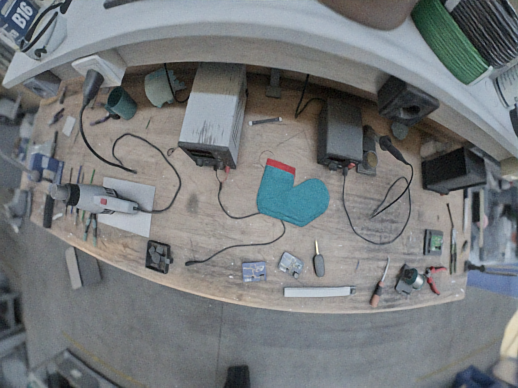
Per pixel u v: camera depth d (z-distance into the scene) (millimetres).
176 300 1346
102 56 212
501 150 232
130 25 171
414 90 190
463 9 98
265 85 592
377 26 162
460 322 1271
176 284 513
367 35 168
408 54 167
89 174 553
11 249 1324
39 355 1142
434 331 1279
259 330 1324
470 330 1244
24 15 145
